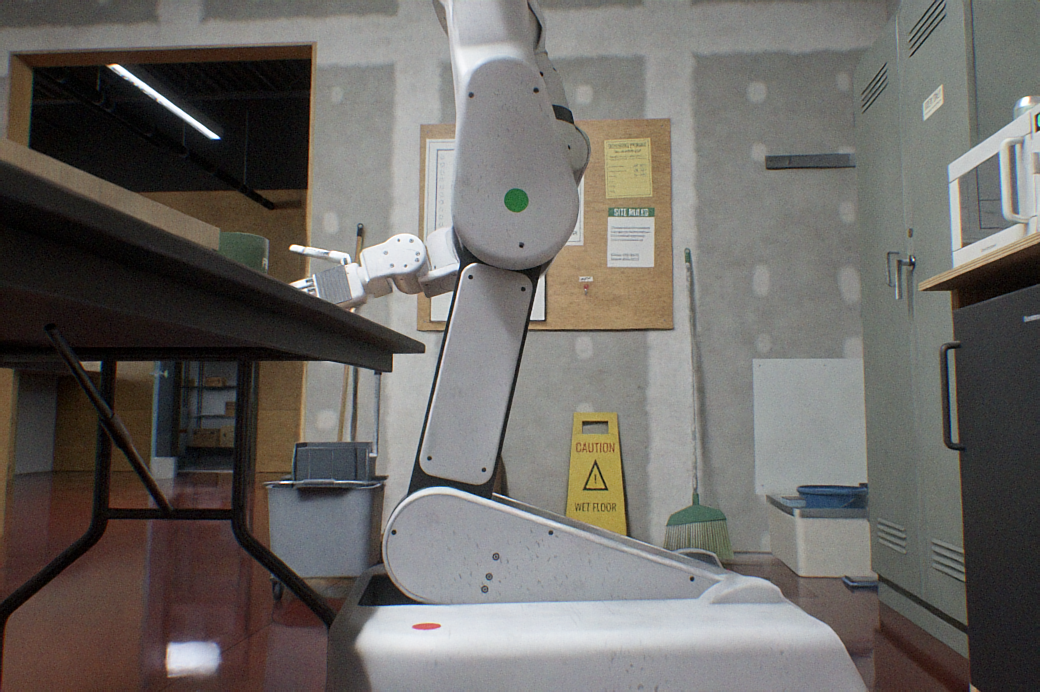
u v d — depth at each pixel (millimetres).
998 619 1620
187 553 3653
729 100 3957
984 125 1987
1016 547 1546
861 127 2831
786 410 3789
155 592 2841
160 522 4724
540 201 1016
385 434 3918
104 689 1830
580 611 930
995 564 1631
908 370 2403
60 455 9213
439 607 949
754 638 849
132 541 4002
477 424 1033
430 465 1022
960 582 2056
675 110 3972
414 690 805
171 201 9416
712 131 3948
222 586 2943
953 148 2082
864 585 2947
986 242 1720
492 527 983
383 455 3909
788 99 3936
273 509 2708
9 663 2021
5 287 557
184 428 10374
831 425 3767
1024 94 1988
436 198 3996
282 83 9107
